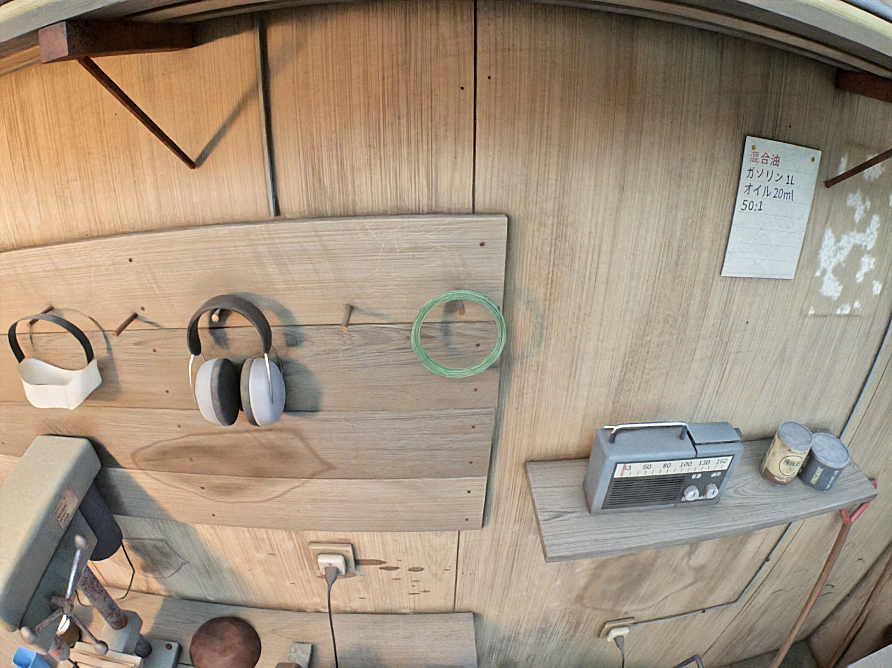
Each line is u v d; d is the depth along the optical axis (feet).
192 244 2.043
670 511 2.388
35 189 1.913
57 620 1.976
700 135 1.891
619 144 1.928
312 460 2.669
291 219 2.058
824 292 2.269
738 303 2.308
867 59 1.189
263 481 2.754
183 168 1.935
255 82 1.777
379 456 2.658
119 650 2.605
